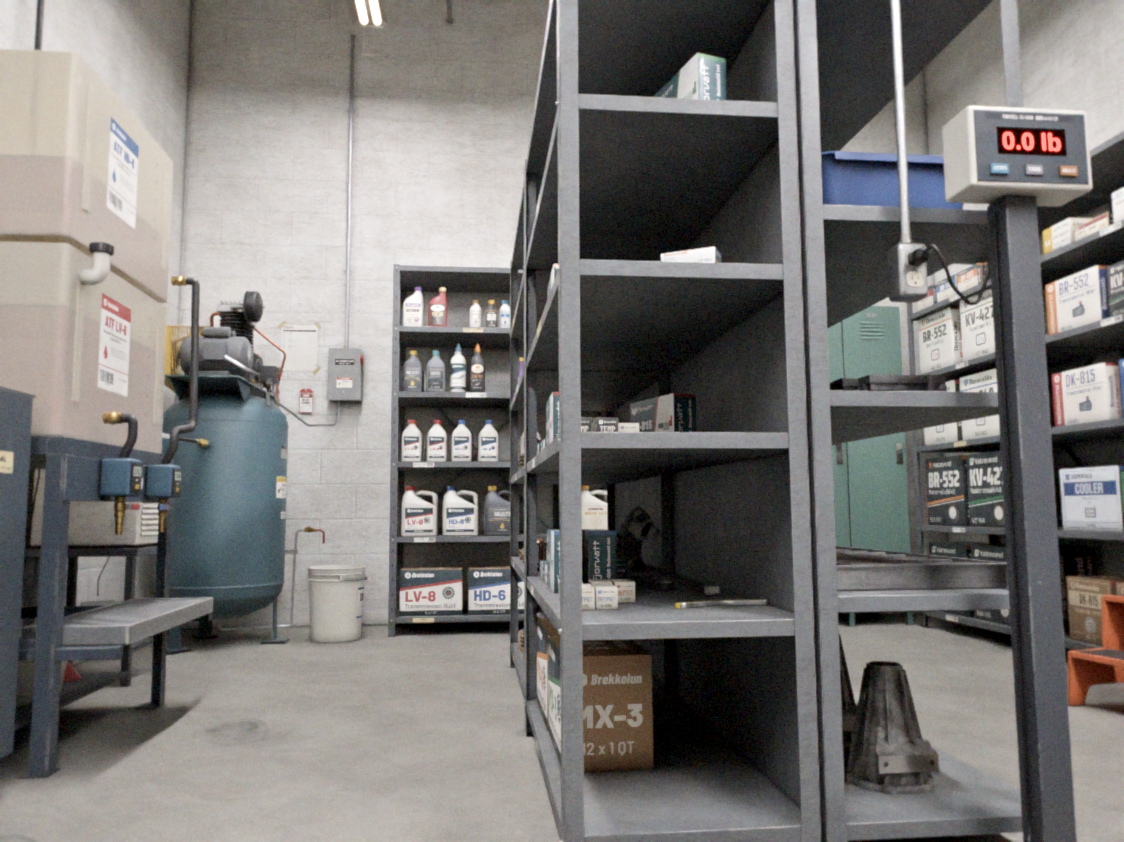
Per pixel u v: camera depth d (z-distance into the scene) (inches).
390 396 200.09
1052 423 172.78
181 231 198.37
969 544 173.58
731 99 81.19
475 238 206.04
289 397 197.62
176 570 158.81
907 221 63.51
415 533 180.49
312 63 206.18
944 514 180.88
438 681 130.49
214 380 161.49
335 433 197.90
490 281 194.16
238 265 199.45
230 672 138.74
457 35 210.73
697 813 62.25
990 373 165.17
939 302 180.83
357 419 198.78
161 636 115.27
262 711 111.61
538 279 110.29
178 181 196.23
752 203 74.89
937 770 66.54
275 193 202.06
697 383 93.05
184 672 138.97
